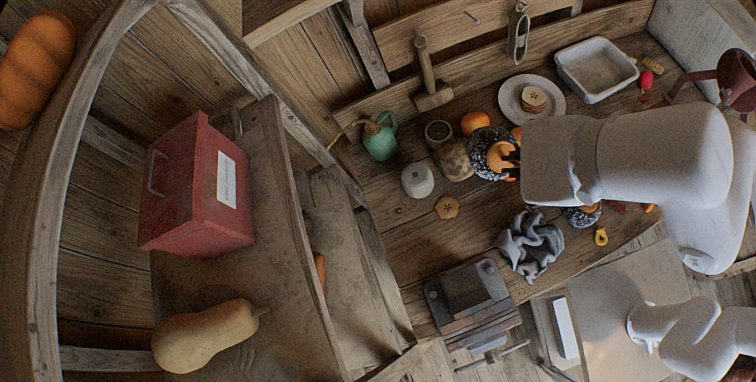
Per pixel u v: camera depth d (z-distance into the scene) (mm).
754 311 203
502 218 655
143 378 411
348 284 697
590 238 579
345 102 779
